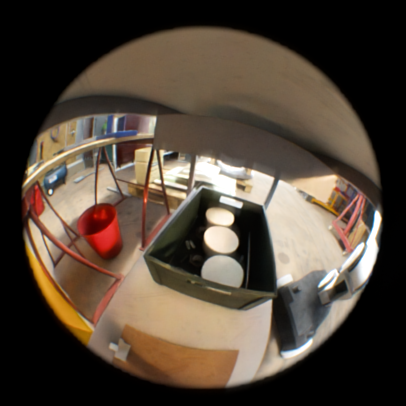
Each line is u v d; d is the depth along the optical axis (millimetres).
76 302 194
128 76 54
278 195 2031
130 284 279
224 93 133
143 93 132
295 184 232
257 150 226
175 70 66
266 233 358
